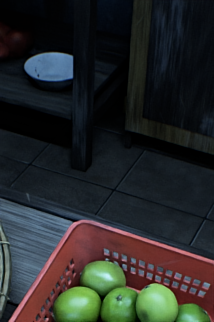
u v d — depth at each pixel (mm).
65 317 723
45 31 2576
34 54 2449
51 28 2595
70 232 755
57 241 834
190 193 2250
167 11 1995
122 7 2529
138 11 2037
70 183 2269
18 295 791
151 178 2297
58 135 2458
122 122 2526
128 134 2371
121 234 752
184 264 738
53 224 850
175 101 2180
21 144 2412
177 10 1980
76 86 2102
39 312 728
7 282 749
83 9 1922
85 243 776
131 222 2143
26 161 2347
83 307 723
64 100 2239
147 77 2167
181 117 2208
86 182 2273
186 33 2015
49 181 2274
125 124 2322
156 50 2092
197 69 2075
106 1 2540
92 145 2421
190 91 2134
